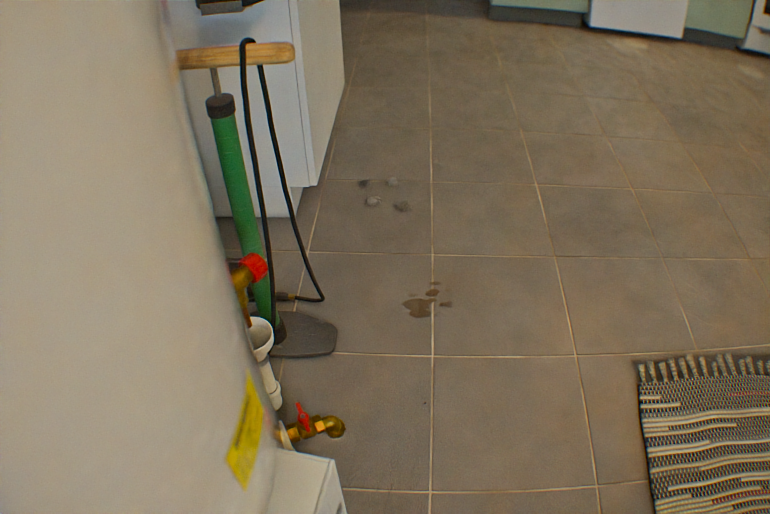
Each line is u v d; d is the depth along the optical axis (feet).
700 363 3.329
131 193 0.899
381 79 6.759
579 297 3.897
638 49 7.752
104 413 0.891
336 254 4.348
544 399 3.260
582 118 5.938
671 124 5.880
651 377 3.302
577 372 3.395
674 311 3.722
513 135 5.647
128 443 0.971
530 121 5.876
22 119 0.612
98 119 0.775
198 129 4.173
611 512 2.619
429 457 3.008
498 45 7.636
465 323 3.772
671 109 6.181
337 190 4.990
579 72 6.936
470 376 3.433
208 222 1.361
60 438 0.796
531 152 5.392
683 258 4.155
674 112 6.122
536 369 3.440
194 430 1.213
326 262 4.283
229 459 1.423
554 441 3.024
